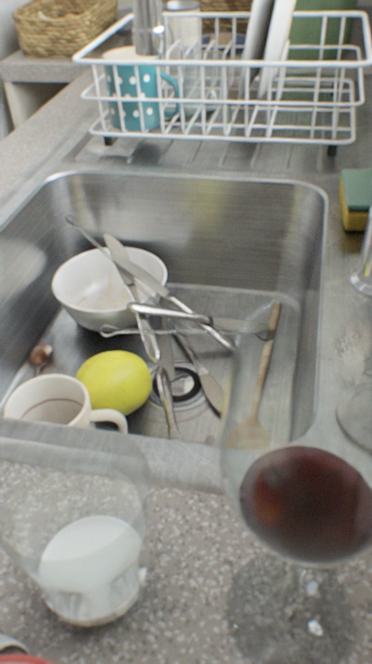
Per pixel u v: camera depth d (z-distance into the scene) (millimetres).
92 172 776
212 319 728
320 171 754
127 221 808
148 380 637
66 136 873
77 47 1228
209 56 1208
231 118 924
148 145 851
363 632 302
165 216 790
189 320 713
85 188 791
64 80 1237
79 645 303
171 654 298
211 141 852
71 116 954
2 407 673
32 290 739
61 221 800
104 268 826
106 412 547
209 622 309
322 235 634
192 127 901
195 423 641
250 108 895
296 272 785
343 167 760
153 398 672
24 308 721
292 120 901
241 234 781
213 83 990
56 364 728
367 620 307
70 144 851
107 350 745
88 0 1416
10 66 1244
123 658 297
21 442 409
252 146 830
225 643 301
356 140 830
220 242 795
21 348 719
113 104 818
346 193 620
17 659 209
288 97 992
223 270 821
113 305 809
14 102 1302
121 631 308
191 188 757
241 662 293
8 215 683
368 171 659
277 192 735
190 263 826
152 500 370
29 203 720
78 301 801
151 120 829
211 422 641
